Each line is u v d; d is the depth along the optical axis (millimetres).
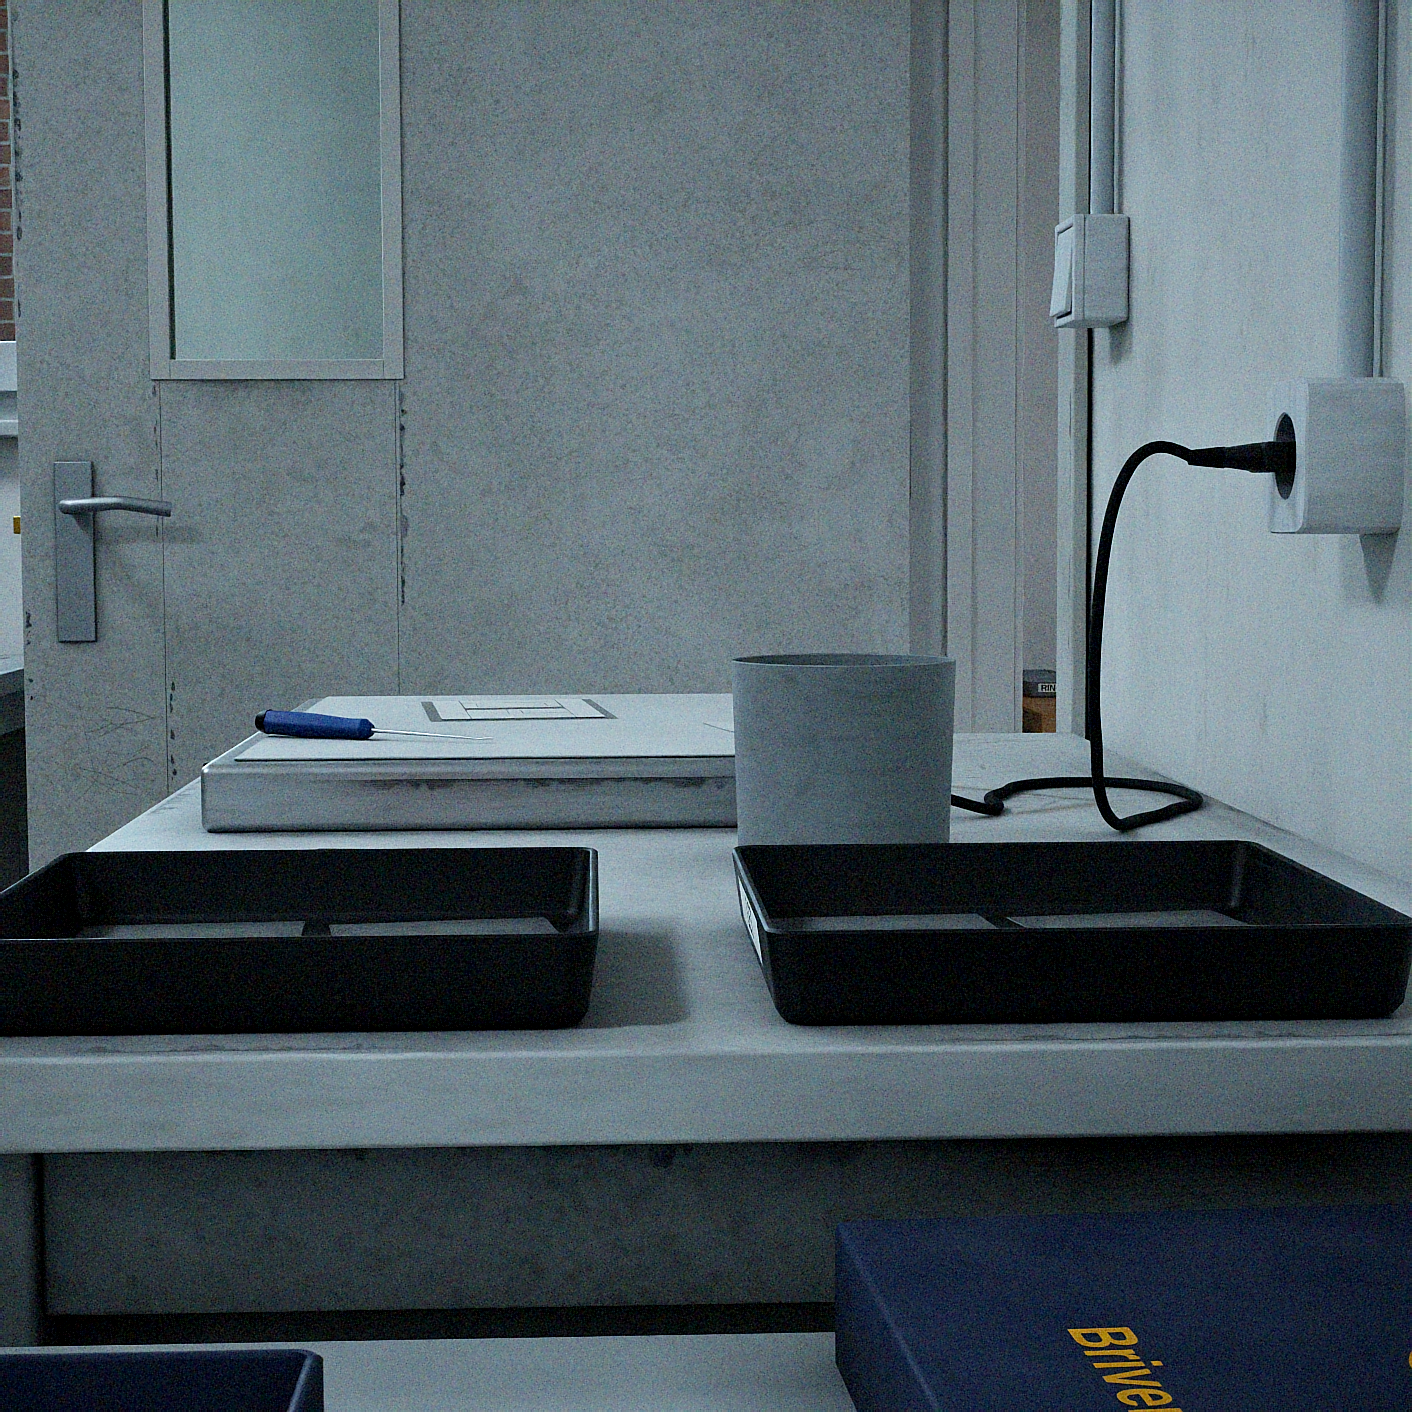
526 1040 735
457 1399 663
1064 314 1736
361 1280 761
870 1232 676
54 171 2747
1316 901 855
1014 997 752
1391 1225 680
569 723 1436
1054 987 752
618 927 938
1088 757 1593
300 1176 758
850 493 2815
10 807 3495
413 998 745
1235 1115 729
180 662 2794
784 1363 690
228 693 2799
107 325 2762
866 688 1063
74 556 2774
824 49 2777
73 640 2781
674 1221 764
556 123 2769
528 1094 720
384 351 2777
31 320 2758
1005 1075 726
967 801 1270
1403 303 1110
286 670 2800
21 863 3412
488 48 2759
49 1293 757
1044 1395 550
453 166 2767
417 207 2769
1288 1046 729
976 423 2861
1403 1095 731
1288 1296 619
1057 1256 653
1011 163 2840
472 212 2772
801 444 2809
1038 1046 726
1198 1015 757
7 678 3058
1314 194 1245
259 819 1226
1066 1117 727
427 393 2784
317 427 2781
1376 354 1148
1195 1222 684
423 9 2753
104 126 2746
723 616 2819
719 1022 760
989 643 2880
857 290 2799
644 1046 726
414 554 2797
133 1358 399
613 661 2817
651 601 2814
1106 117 1691
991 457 2864
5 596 3473
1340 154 1136
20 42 2735
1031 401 3511
